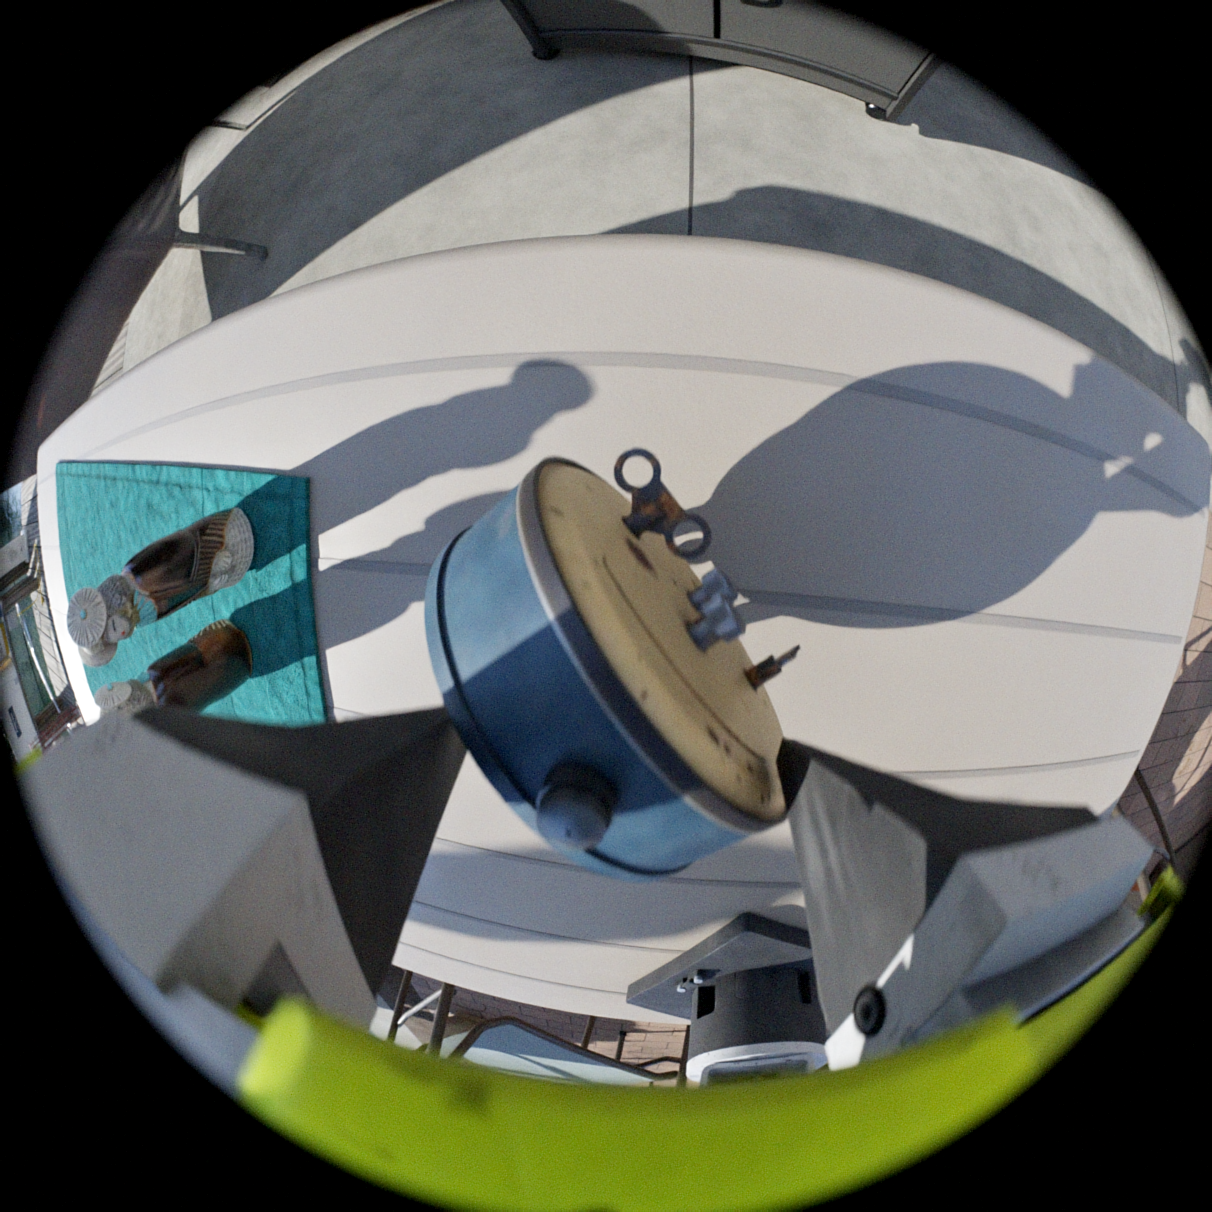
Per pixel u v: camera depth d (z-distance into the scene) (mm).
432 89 500
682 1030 1413
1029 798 210
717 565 188
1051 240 457
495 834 257
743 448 172
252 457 196
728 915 262
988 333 139
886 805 57
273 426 189
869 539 176
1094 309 485
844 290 145
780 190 552
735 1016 229
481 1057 923
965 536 170
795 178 539
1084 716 187
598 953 294
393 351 172
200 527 173
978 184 458
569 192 593
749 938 247
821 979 57
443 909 299
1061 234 439
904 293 141
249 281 674
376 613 216
